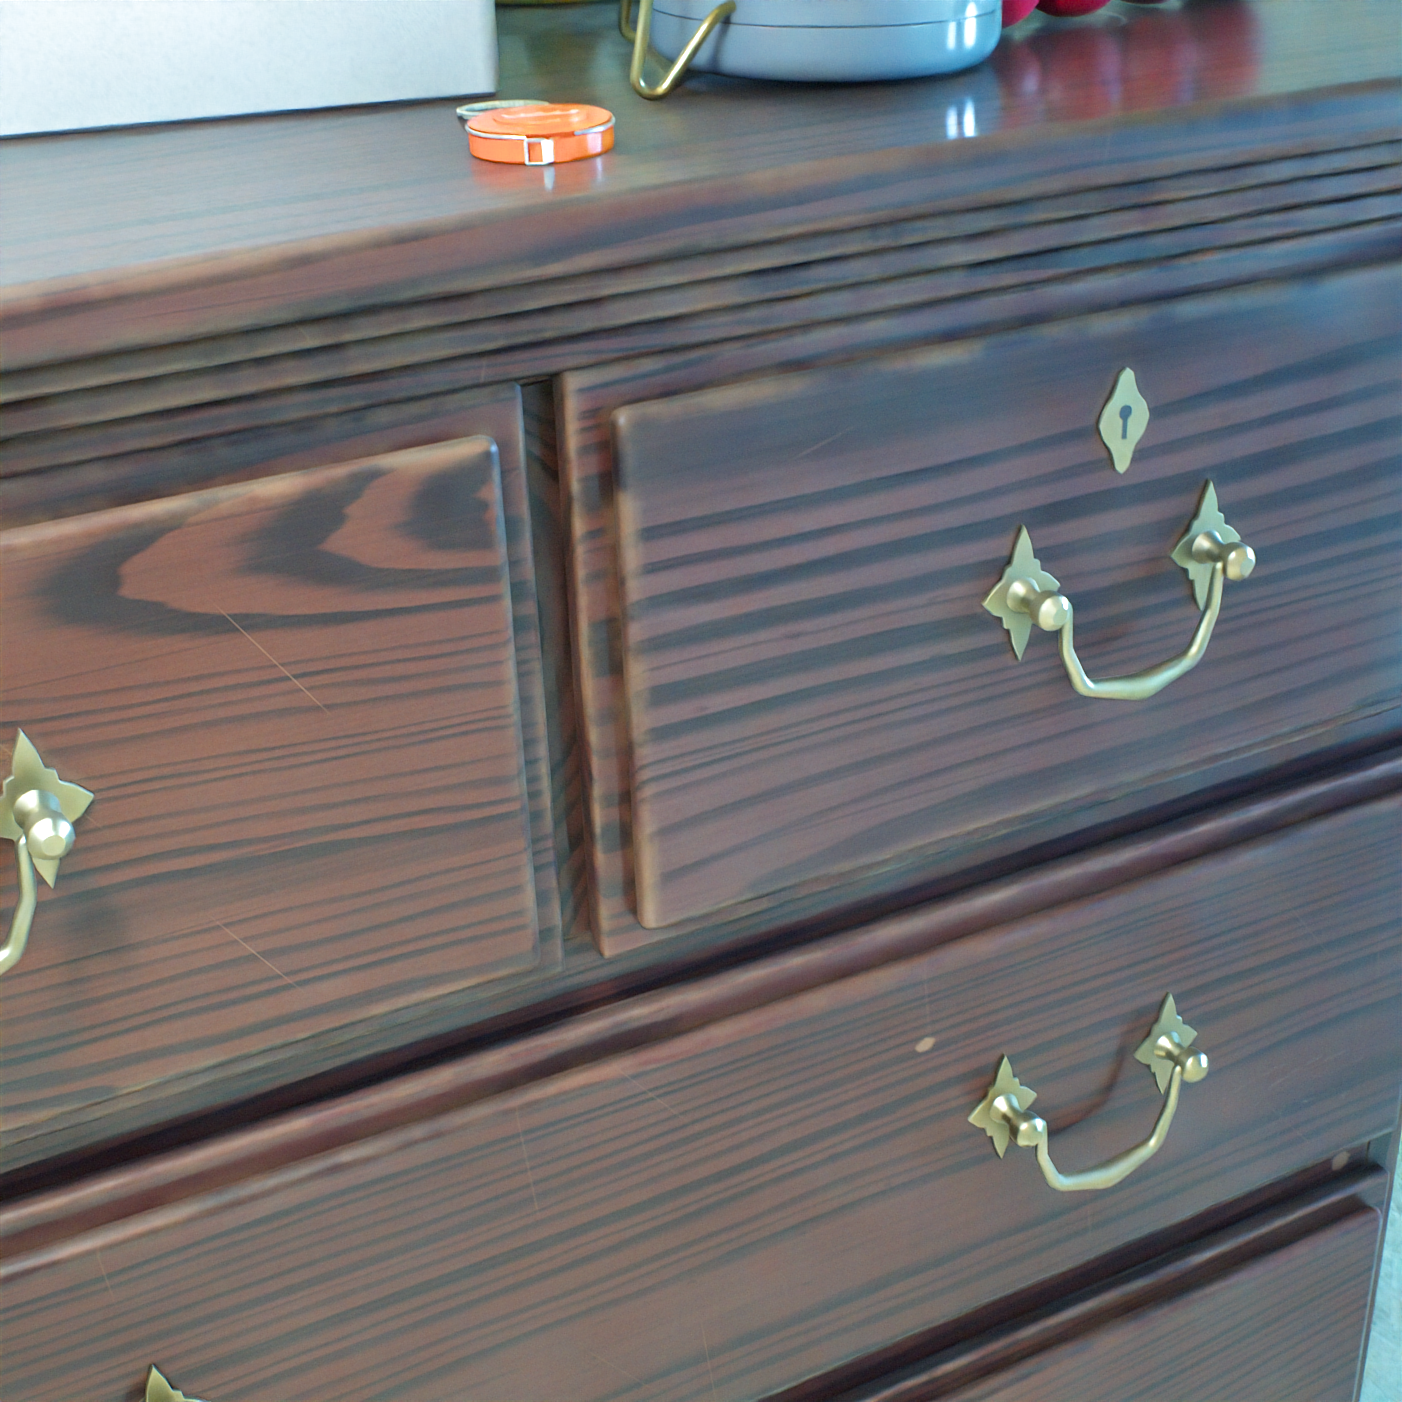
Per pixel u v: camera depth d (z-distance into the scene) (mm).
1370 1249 919
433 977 619
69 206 548
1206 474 688
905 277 616
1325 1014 835
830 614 637
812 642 638
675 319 585
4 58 625
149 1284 614
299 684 561
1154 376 661
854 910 720
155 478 530
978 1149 766
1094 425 657
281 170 578
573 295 553
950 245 611
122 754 544
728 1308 736
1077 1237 815
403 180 560
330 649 561
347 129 629
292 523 542
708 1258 722
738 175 554
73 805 541
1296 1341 920
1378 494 731
